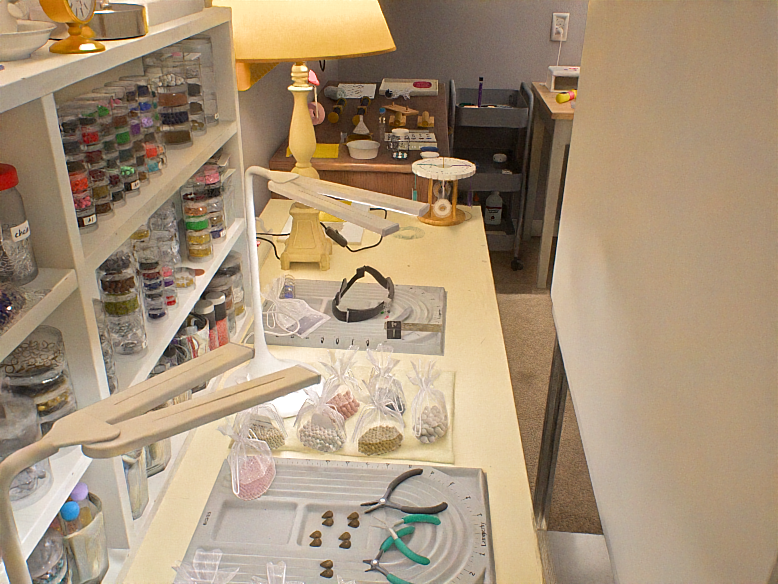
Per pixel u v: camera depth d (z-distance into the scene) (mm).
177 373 571
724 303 505
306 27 1166
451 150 3071
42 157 587
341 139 2097
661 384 638
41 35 602
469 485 897
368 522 838
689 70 611
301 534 814
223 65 1105
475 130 3460
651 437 659
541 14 3217
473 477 910
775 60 447
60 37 712
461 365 1156
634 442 715
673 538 585
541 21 3229
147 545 808
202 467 926
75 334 660
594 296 944
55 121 586
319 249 1464
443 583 754
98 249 674
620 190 833
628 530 720
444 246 1600
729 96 518
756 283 455
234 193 1196
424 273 1470
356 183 1924
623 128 836
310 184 935
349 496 864
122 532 767
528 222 3572
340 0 1188
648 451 666
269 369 1082
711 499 510
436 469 912
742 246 480
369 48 1220
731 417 482
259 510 853
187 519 844
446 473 912
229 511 851
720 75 538
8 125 577
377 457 946
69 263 629
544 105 2946
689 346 571
